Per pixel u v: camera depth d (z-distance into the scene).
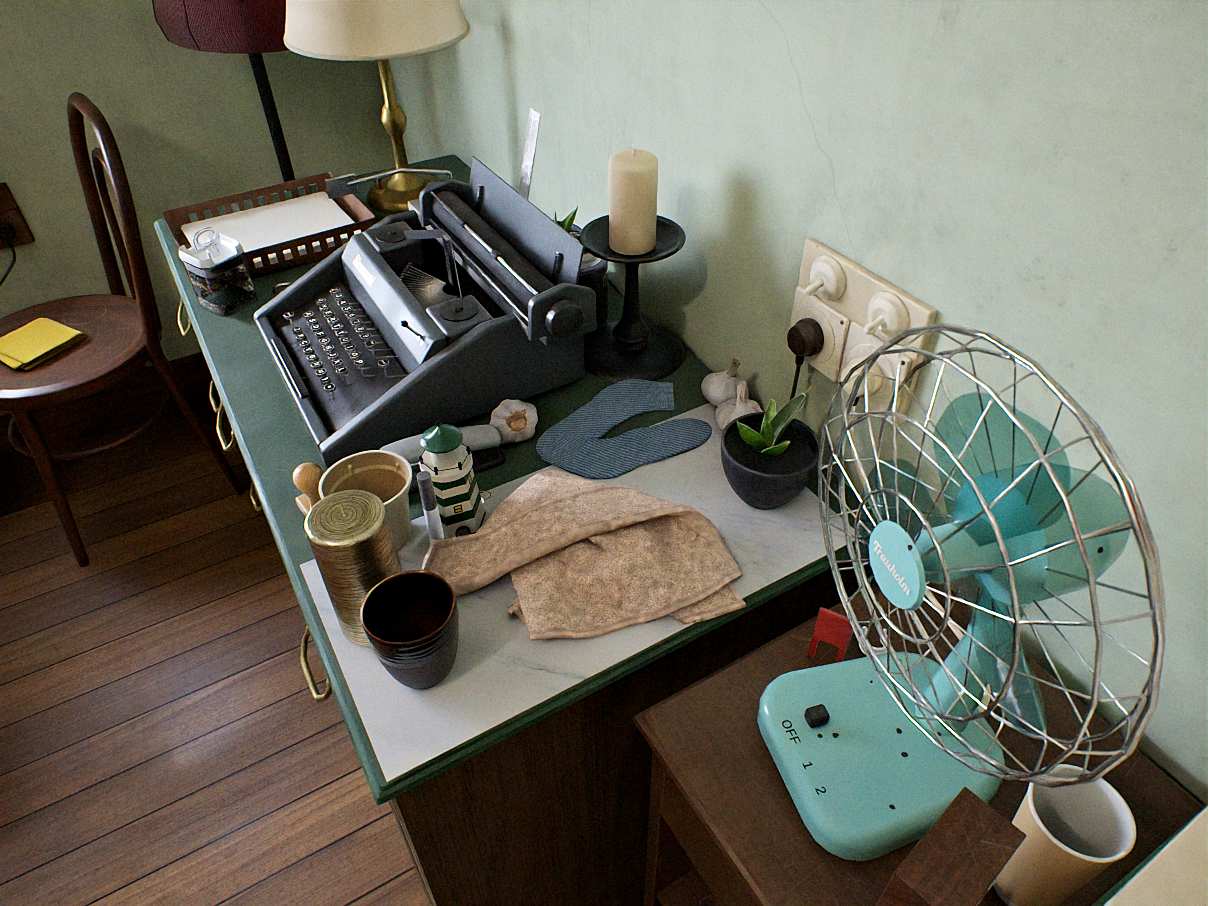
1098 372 0.658
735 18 0.881
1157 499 0.652
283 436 1.020
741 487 0.875
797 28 0.809
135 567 1.856
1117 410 0.655
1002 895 0.621
